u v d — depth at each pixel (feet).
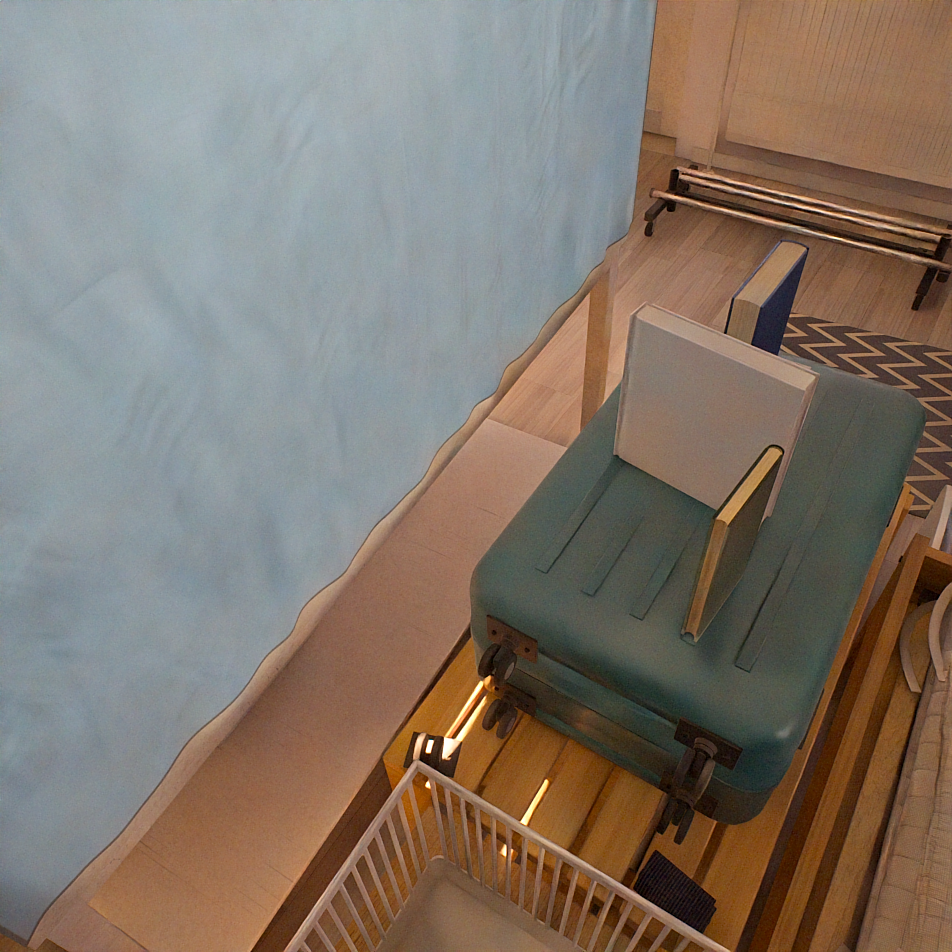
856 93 8.745
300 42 1.892
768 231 9.339
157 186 1.693
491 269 3.139
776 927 3.368
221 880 4.045
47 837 2.099
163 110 1.643
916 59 8.262
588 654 3.095
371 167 2.265
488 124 2.744
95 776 2.157
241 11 1.711
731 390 3.047
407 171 2.455
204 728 2.579
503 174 3.023
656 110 11.673
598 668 3.095
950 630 4.348
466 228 2.907
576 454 3.764
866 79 8.610
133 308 1.737
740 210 9.140
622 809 3.494
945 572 4.701
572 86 3.255
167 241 1.762
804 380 2.878
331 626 5.034
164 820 4.259
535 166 3.184
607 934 3.141
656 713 3.058
